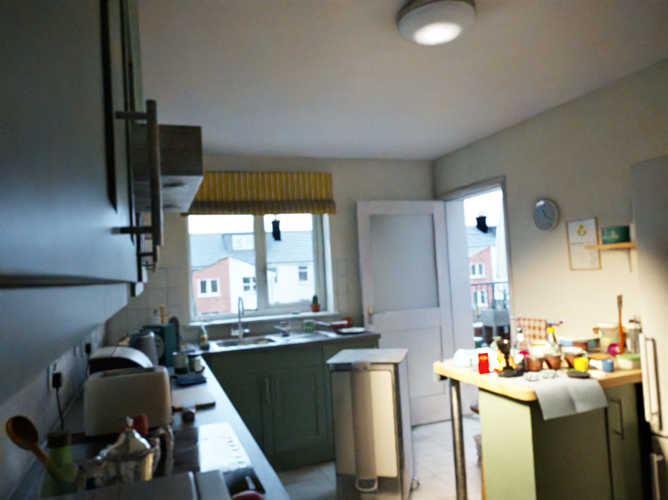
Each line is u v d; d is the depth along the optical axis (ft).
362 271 14.096
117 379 5.254
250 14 6.266
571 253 10.519
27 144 0.459
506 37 7.327
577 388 6.310
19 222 0.419
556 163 10.842
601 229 9.189
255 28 6.628
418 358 14.592
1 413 3.792
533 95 9.977
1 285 0.635
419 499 9.849
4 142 0.386
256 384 11.472
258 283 14.036
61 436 2.555
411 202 14.739
